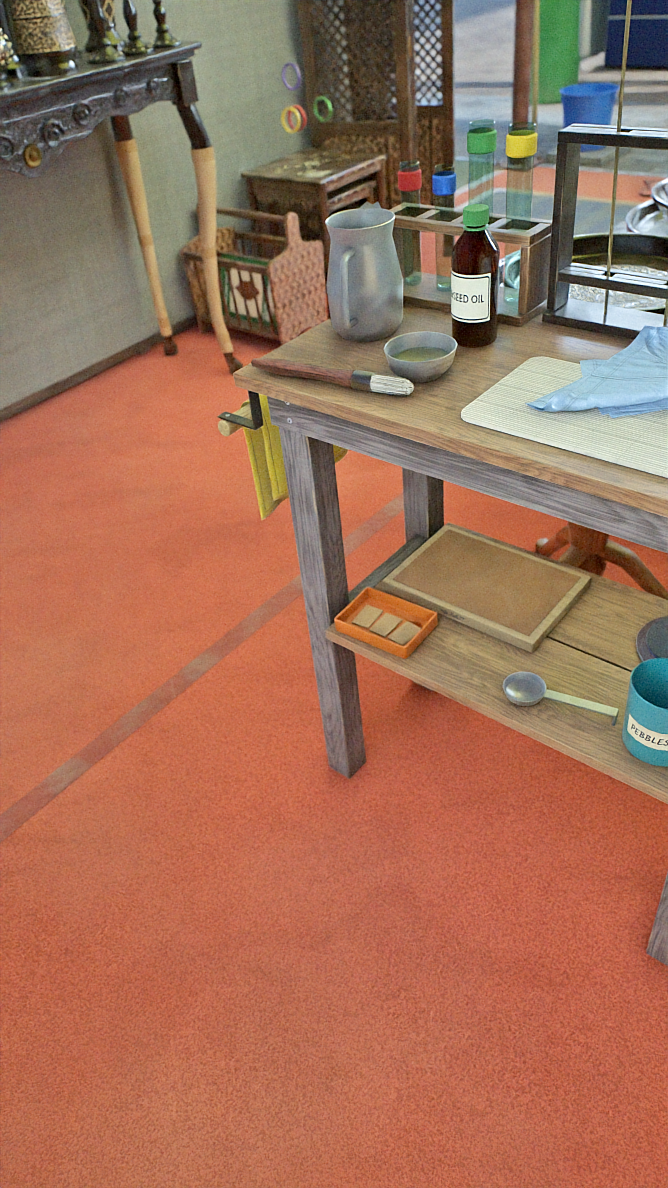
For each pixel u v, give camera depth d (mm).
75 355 2731
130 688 1693
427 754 1497
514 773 1448
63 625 1865
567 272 1016
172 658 1750
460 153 4698
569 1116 1045
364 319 1034
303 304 2827
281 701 1628
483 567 1276
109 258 2704
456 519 2035
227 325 2949
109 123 2546
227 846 1389
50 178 2464
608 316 1025
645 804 1377
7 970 1259
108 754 1565
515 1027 1131
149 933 1283
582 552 1605
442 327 1075
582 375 925
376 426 923
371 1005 1170
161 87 2223
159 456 2403
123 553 2054
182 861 1375
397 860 1340
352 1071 1107
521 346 1011
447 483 2159
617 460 793
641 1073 1074
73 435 2549
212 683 1683
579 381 913
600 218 3633
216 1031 1163
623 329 997
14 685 1731
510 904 1266
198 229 2934
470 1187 998
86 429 2571
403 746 1516
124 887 1348
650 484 765
